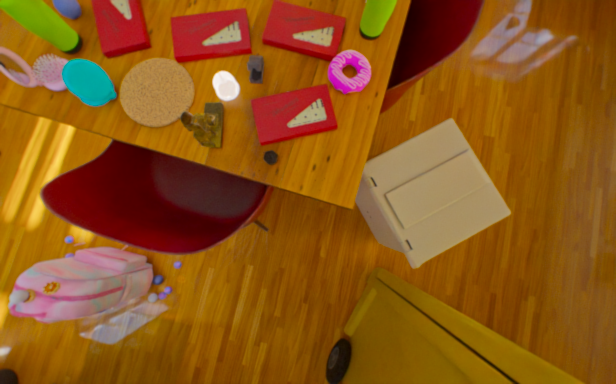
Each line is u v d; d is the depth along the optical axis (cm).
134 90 56.6
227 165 55.9
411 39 89.4
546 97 138.6
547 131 136.3
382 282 112.7
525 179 133.1
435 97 138.4
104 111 57.3
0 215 130.1
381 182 86.0
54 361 121.9
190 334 123.5
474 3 59.7
